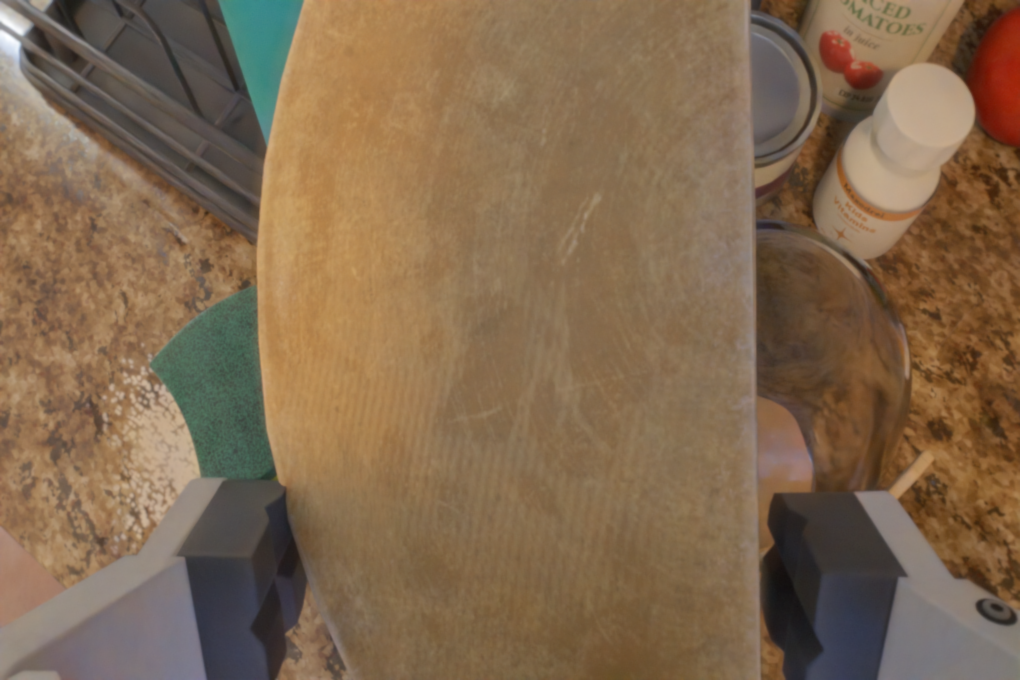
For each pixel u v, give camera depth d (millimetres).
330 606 92
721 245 76
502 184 86
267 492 95
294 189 98
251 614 86
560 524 81
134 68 481
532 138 85
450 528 86
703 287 76
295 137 99
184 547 85
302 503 95
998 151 417
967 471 363
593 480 80
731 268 75
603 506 79
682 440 76
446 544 86
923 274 397
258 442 368
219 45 411
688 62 78
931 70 337
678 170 78
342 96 96
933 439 370
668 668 76
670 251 78
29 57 483
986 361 380
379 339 91
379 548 90
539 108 85
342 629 92
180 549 85
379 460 90
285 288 98
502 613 83
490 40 88
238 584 85
